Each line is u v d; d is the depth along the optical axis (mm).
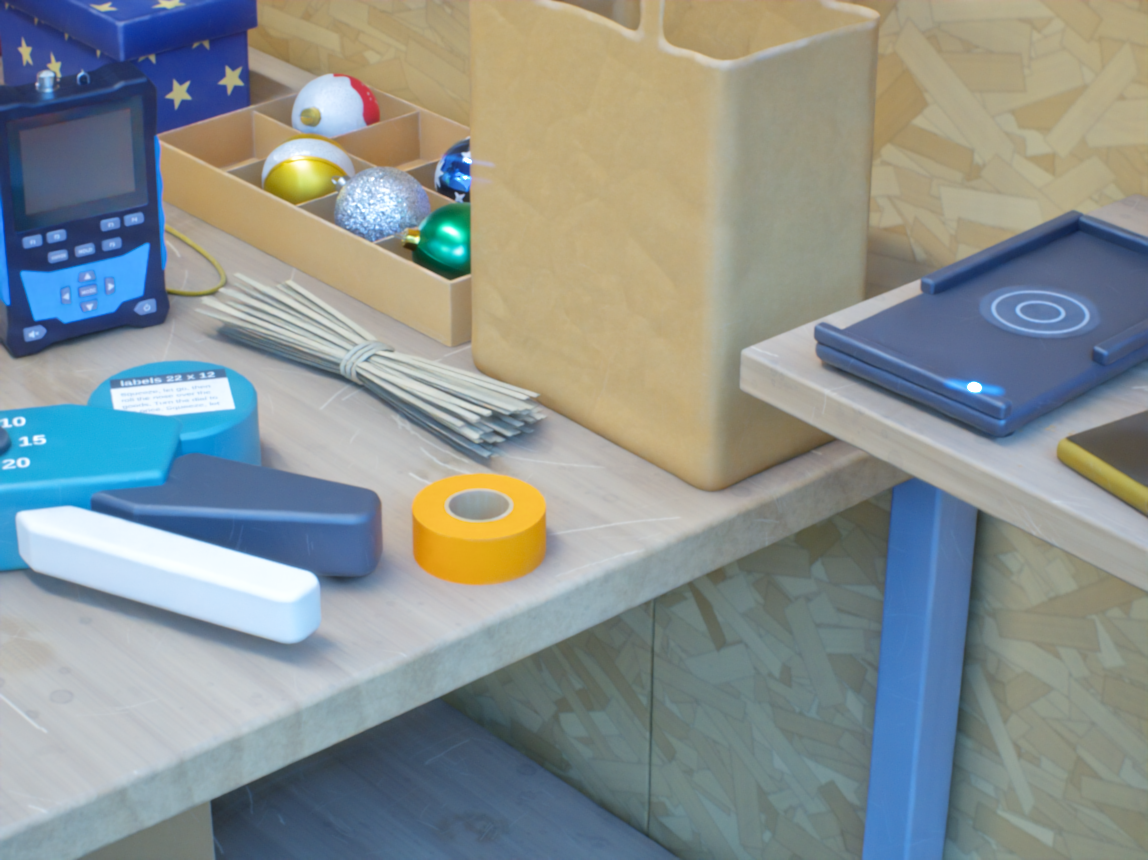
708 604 1502
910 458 966
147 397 1158
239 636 1061
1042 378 974
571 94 1153
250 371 1271
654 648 1554
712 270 1117
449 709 1712
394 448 1202
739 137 1092
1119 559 900
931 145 1258
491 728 1718
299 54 1649
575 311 1198
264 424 1222
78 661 1043
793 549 1429
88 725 1003
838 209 1154
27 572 1103
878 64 1268
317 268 1360
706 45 1220
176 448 1120
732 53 1208
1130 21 1139
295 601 1029
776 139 1110
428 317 1299
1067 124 1187
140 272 1297
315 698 1025
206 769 998
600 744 1628
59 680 1030
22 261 1260
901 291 1069
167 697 1021
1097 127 1174
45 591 1090
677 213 1123
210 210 1422
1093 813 1310
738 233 1114
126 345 1295
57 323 1284
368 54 1592
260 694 1024
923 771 1341
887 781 1355
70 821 961
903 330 1009
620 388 1191
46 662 1042
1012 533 1296
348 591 1092
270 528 1080
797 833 1503
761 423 1172
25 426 1129
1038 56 1187
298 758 1029
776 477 1180
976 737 1361
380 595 1090
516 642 1090
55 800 959
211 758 997
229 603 1040
